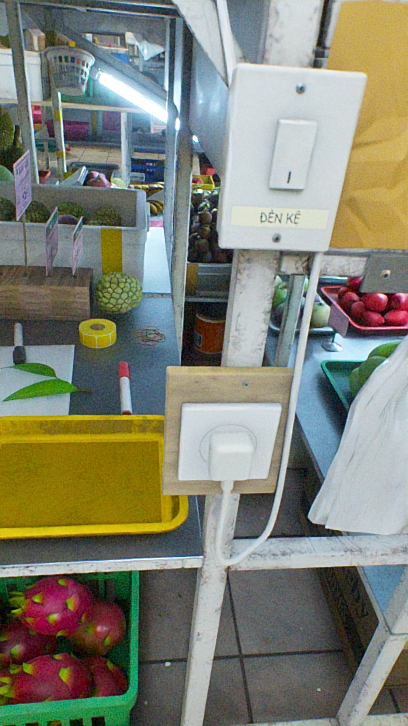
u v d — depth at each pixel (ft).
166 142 4.590
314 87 0.881
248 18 1.331
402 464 1.415
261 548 1.832
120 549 1.757
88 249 3.572
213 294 6.195
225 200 0.975
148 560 1.742
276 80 0.869
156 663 3.378
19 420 2.177
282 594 3.870
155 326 3.204
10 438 2.179
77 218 4.254
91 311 3.254
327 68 0.953
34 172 4.618
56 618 3.014
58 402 2.449
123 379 2.577
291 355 4.179
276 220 1.004
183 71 2.828
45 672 2.712
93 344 2.906
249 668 3.390
